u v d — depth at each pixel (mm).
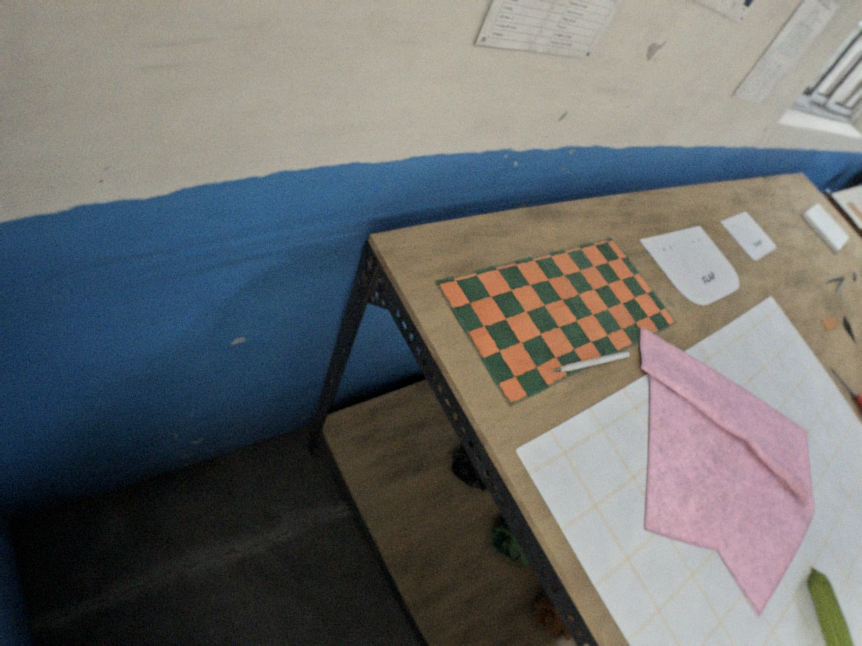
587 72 647
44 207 403
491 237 714
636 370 653
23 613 775
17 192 372
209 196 516
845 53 1275
